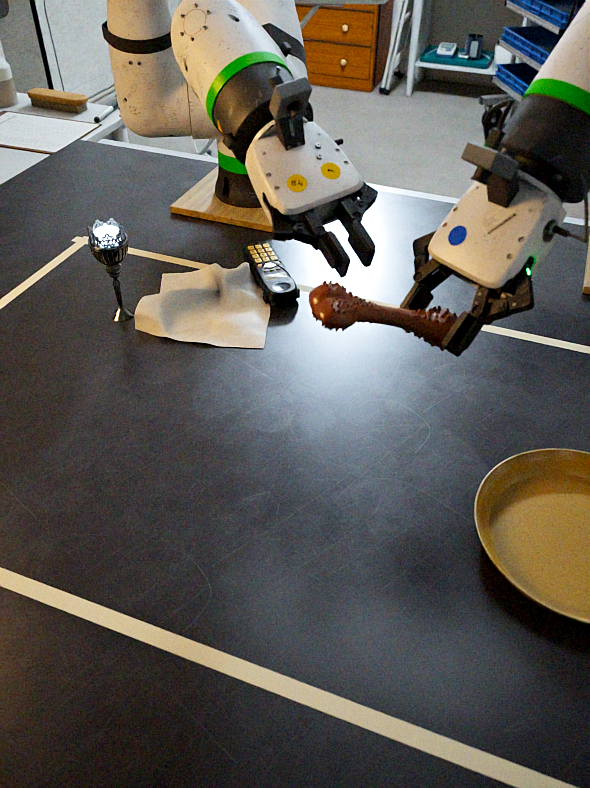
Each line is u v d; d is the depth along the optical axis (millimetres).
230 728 610
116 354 1019
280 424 909
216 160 1580
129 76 1176
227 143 727
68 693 633
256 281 1163
